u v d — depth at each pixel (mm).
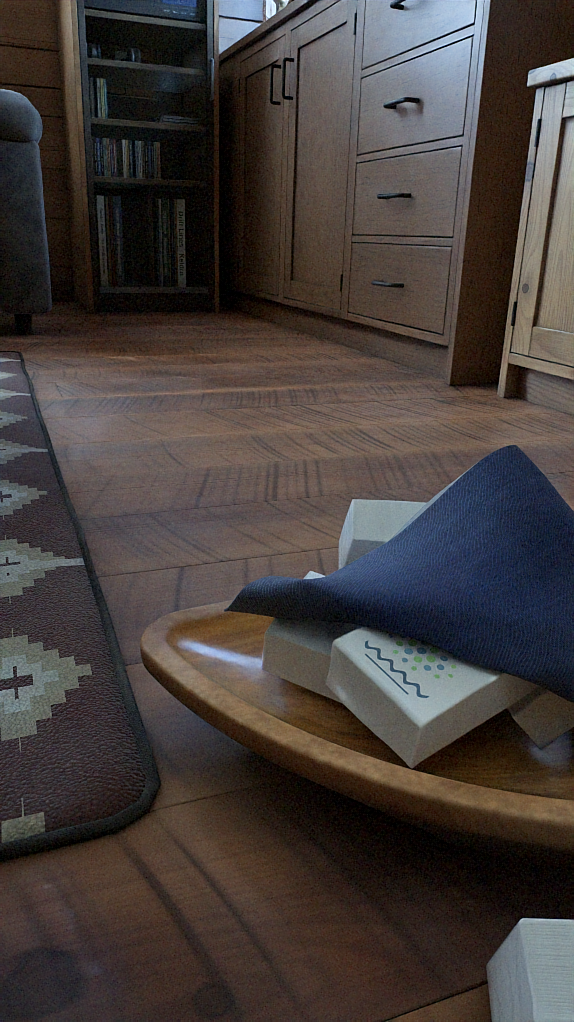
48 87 2910
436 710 344
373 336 1978
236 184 2809
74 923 339
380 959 326
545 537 403
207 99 2675
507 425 1281
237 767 441
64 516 798
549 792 366
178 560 715
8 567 674
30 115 1953
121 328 2379
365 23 1799
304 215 2268
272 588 405
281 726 372
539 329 1384
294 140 2264
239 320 2696
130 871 367
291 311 2499
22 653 539
